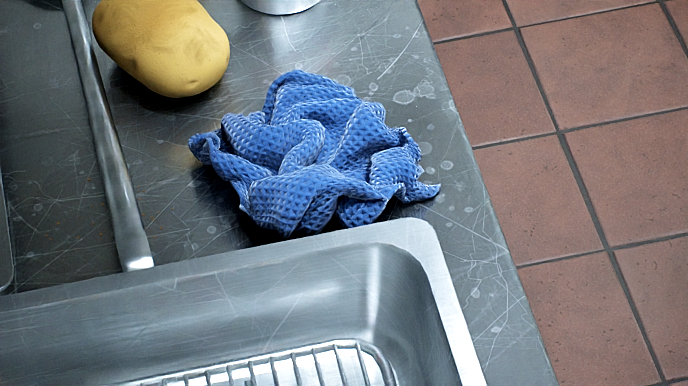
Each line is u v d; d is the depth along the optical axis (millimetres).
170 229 1006
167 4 1059
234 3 1137
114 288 892
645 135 2287
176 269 899
